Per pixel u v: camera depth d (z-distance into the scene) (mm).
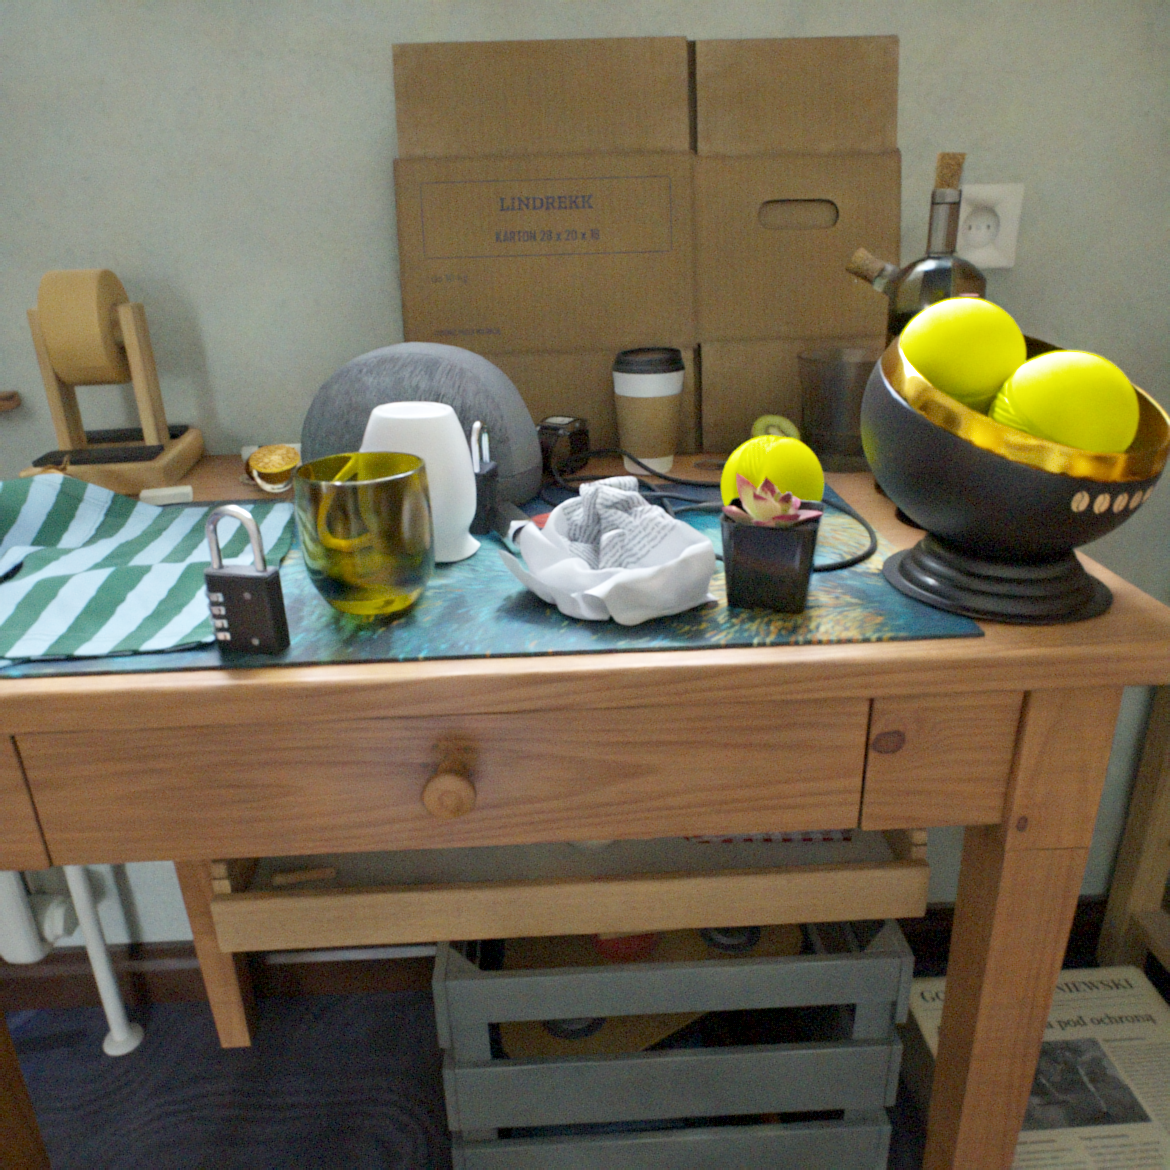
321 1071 1132
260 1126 1065
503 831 563
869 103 865
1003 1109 665
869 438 539
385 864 715
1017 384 482
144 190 886
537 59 845
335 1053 1156
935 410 490
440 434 591
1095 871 1241
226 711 482
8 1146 659
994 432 473
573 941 903
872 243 884
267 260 914
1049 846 574
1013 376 490
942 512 509
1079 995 1070
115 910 1200
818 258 882
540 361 883
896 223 883
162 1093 1109
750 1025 850
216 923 657
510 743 540
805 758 552
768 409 898
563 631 520
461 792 517
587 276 874
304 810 551
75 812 546
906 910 678
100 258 907
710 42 847
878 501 743
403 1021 1199
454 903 659
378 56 852
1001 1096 660
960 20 860
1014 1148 682
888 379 522
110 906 1198
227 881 658
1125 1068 978
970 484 487
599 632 517
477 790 551
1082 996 1069
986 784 564
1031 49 872
